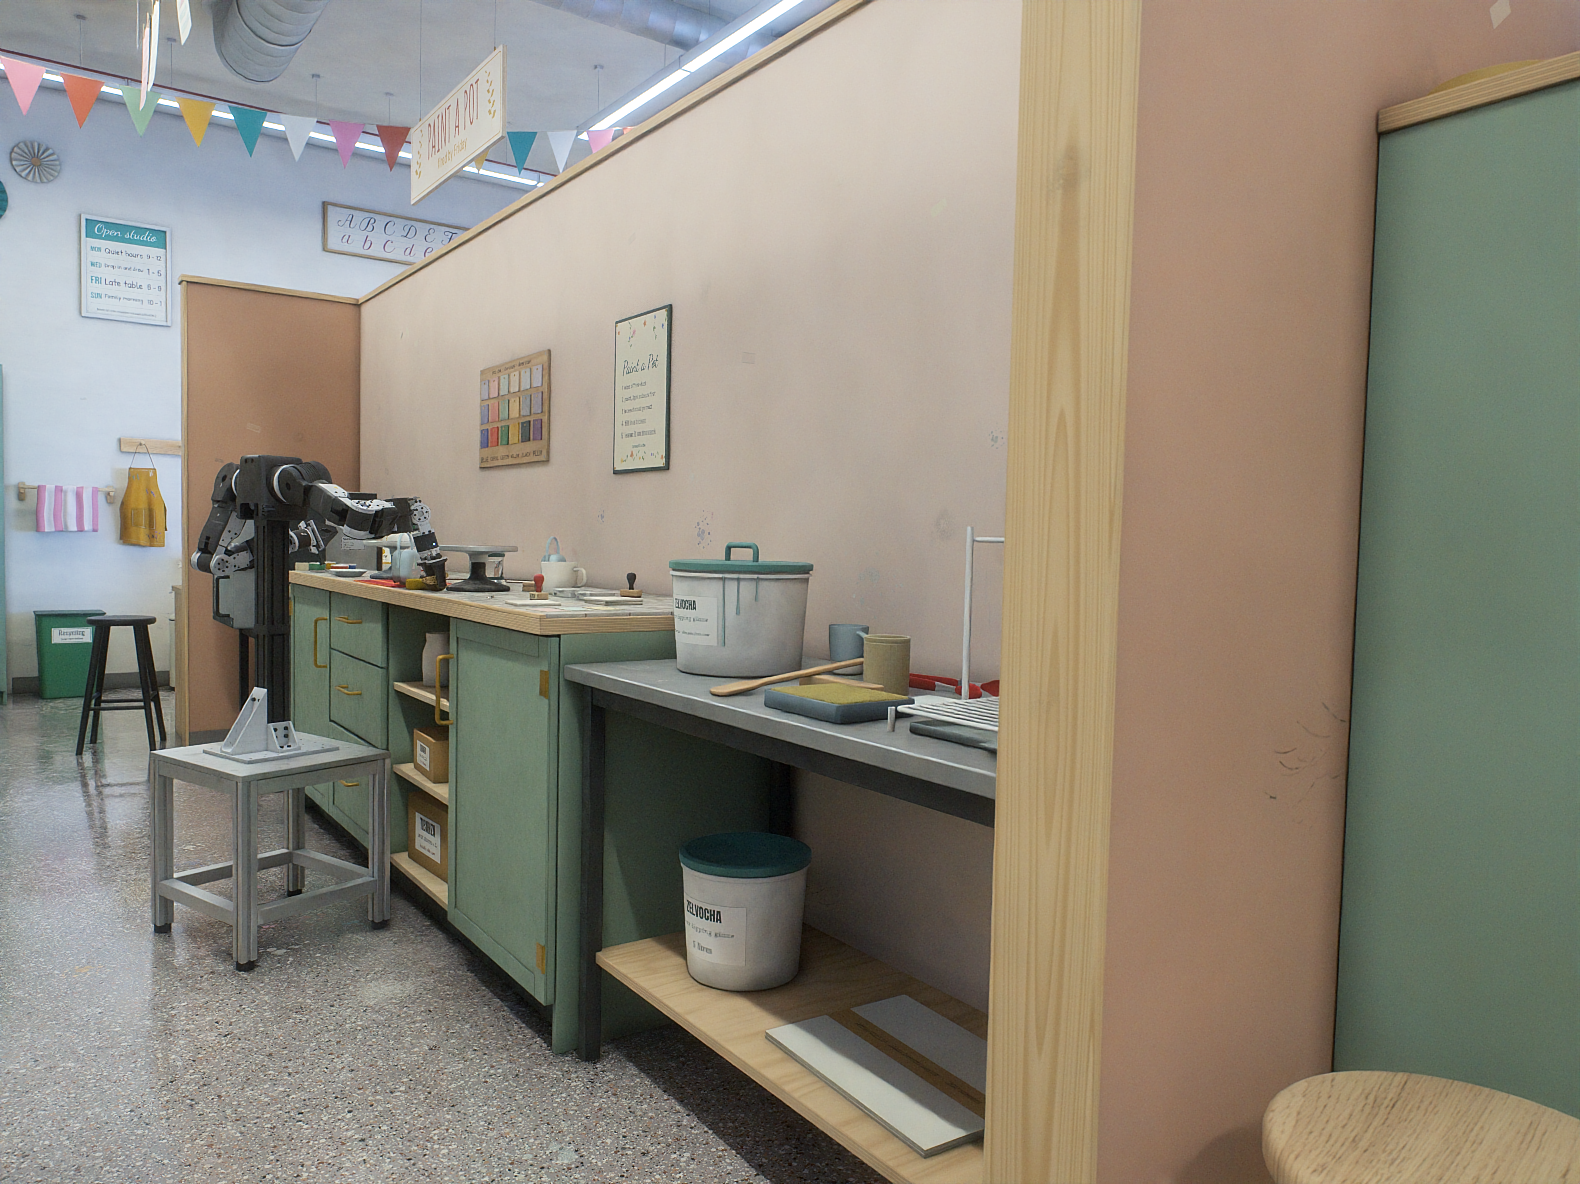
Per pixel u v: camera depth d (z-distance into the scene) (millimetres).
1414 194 1020
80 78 4781
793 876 2043
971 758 1335
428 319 4593
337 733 3571
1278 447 978
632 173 3110
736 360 2683
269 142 7424
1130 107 826
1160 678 896
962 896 2070
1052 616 888
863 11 2277
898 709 1503
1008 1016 932
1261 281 949
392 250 7920
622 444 3157
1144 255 854
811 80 2424
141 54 6187
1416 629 1023
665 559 2980
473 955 2756
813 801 2447
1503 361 961
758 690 1889
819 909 2434
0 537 6276
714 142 2754
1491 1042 975
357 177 7764
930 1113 1593
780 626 2062
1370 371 1054
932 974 2139
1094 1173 872
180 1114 1981
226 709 5200
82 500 6827
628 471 3130
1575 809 921
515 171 7114
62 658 6623
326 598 3672
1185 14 868
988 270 1998
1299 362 990
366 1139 1914
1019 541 916
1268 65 937
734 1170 1846
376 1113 2000
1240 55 913
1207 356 909
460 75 6370
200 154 7190
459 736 2633
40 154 6686
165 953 2723
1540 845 942
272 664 2850
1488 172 969
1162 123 858
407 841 3230
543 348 3630
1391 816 1043
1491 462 970
